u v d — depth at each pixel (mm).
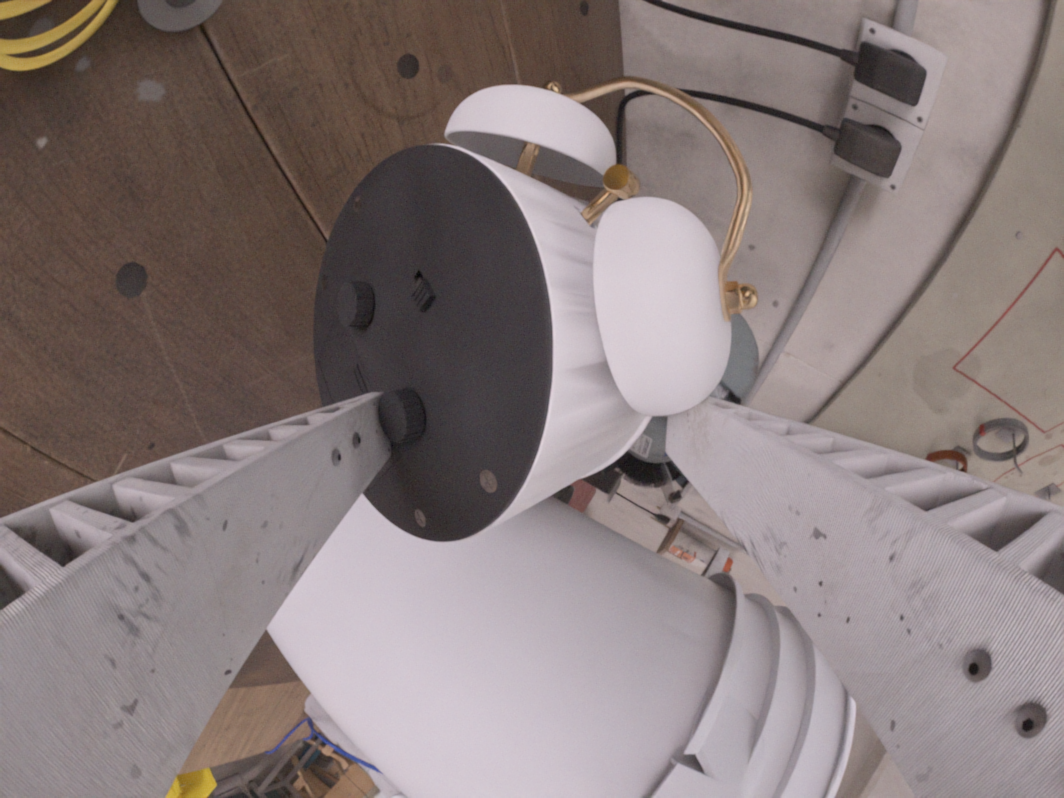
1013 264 149
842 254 315
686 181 378
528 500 88
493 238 72
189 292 125
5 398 56
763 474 57
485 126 78
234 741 364
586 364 78
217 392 157
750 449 61
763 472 57
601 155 86
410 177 85
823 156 252
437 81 172
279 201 143
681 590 211
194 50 70
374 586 189
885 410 382
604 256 67
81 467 96
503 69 201
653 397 74
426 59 157
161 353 123
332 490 68
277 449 51
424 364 90
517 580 196
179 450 146
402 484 105
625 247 65
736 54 226
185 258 116
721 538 1210
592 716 141
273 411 193
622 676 155
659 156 372
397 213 90
